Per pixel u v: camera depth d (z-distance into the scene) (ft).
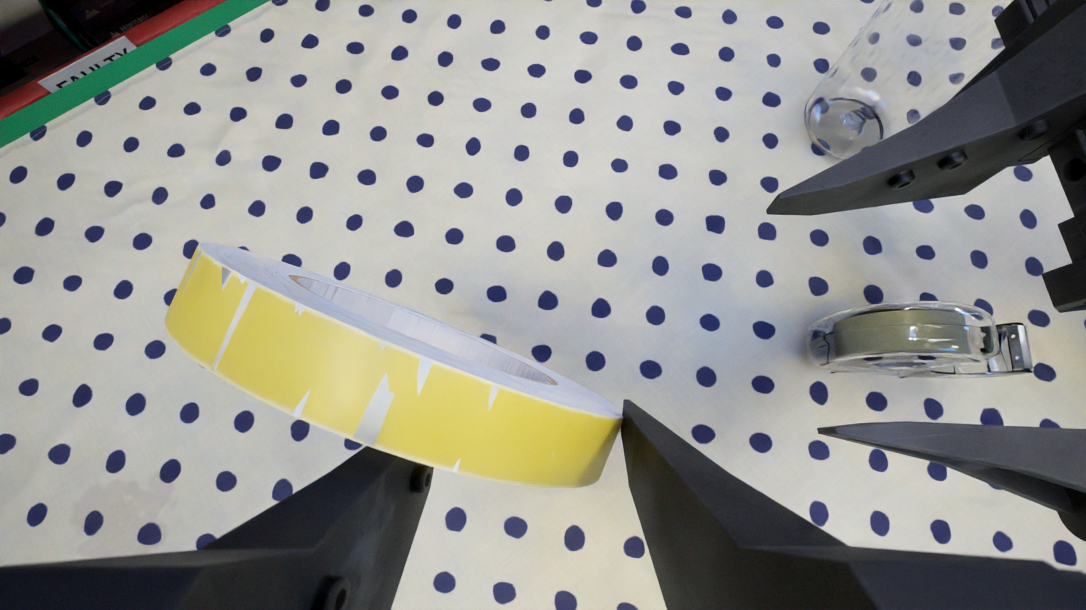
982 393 0.905
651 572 0.829
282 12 1.136
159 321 0.945
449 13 1.134
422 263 0.974
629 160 1.033
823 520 0.849
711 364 0.920
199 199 1.012
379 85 1.083
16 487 0.867
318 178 1.024
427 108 1.068
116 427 0.894
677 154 1.036
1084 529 0.424
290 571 0.201
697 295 0.956
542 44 1.111
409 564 0.833
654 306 0.950
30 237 0.992
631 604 0.817
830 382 0.911
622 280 0.964
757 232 0.990
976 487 0.863
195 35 1.123
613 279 0.965
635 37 1.115
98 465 0.877
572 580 0.826
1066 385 0.908
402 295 0.957
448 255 0.979
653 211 1.002
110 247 0.985
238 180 1.024
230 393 0.909
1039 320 0.940
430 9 1.137
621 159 1.034
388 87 1.082
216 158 1.037
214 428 0.893
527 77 1.088
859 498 0.858
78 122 1.061
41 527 0.850
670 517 0.301
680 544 0.288
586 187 1.017
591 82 1.084
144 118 1.063
